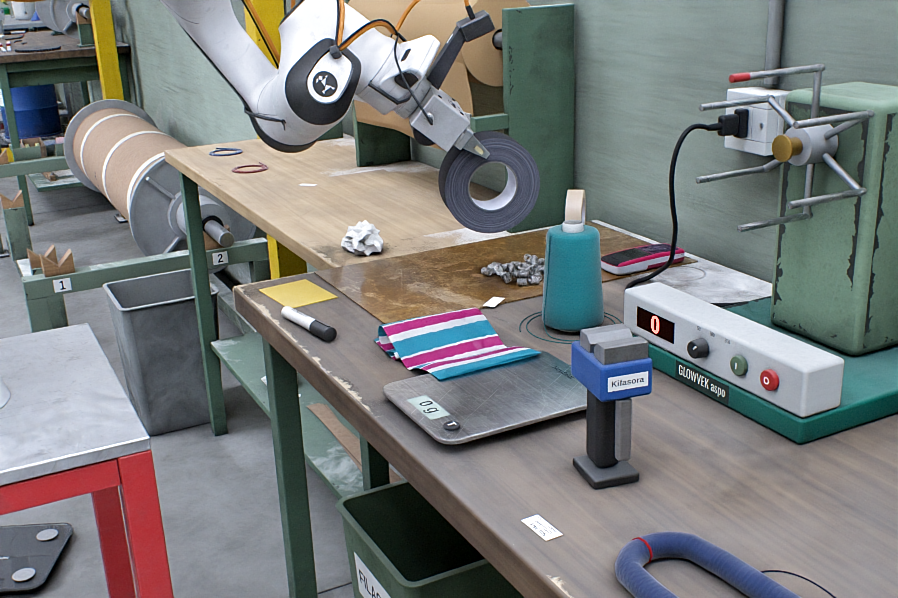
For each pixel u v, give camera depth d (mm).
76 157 4751
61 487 1072
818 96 1122
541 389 1160
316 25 1300
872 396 1084
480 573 1550
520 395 1148
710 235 1638
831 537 892
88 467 1080
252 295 1567
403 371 1269
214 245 3402
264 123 1367
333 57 1284
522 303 1486
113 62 5319
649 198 1760
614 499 965
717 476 998
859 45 1315
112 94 5361
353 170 2485
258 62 1378
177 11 1282
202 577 2402
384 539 1784
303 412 2524
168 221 3583
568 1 1863
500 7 1863
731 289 1507
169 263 3339
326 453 2317
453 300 1501
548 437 1089
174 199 3544
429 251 1739
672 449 1053
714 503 952
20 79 5373
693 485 984
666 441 1070
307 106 1278
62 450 1076
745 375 1100
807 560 861
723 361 1128
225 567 2437
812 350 1064
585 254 1324
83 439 1098
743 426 1095
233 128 4009
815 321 1213
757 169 1207
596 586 838
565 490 984
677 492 973
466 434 1063
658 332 1223
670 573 851
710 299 1471
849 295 1160
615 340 938
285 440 1656
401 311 1465
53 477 1065
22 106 7155
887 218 1130
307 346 1360
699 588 830
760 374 1079
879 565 850
